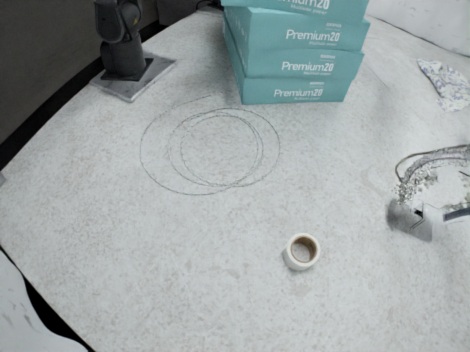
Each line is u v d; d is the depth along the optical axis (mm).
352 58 377
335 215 341
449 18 674
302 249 315
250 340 253
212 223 331
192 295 281
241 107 447
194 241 317
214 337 254
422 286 277
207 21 643
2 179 341
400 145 419
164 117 430
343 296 279
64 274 278
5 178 347
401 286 280
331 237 323
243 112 440
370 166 389
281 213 341
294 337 254
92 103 452
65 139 402
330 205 349
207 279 292
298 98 452
